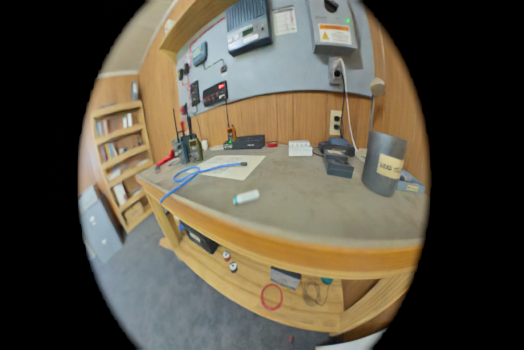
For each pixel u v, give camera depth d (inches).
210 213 7.04
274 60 18.40
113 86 26.99
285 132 24.25
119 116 37.43
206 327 18.52
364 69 11.10
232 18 14.67
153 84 37.83
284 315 17.48
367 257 3.15
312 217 5.76
